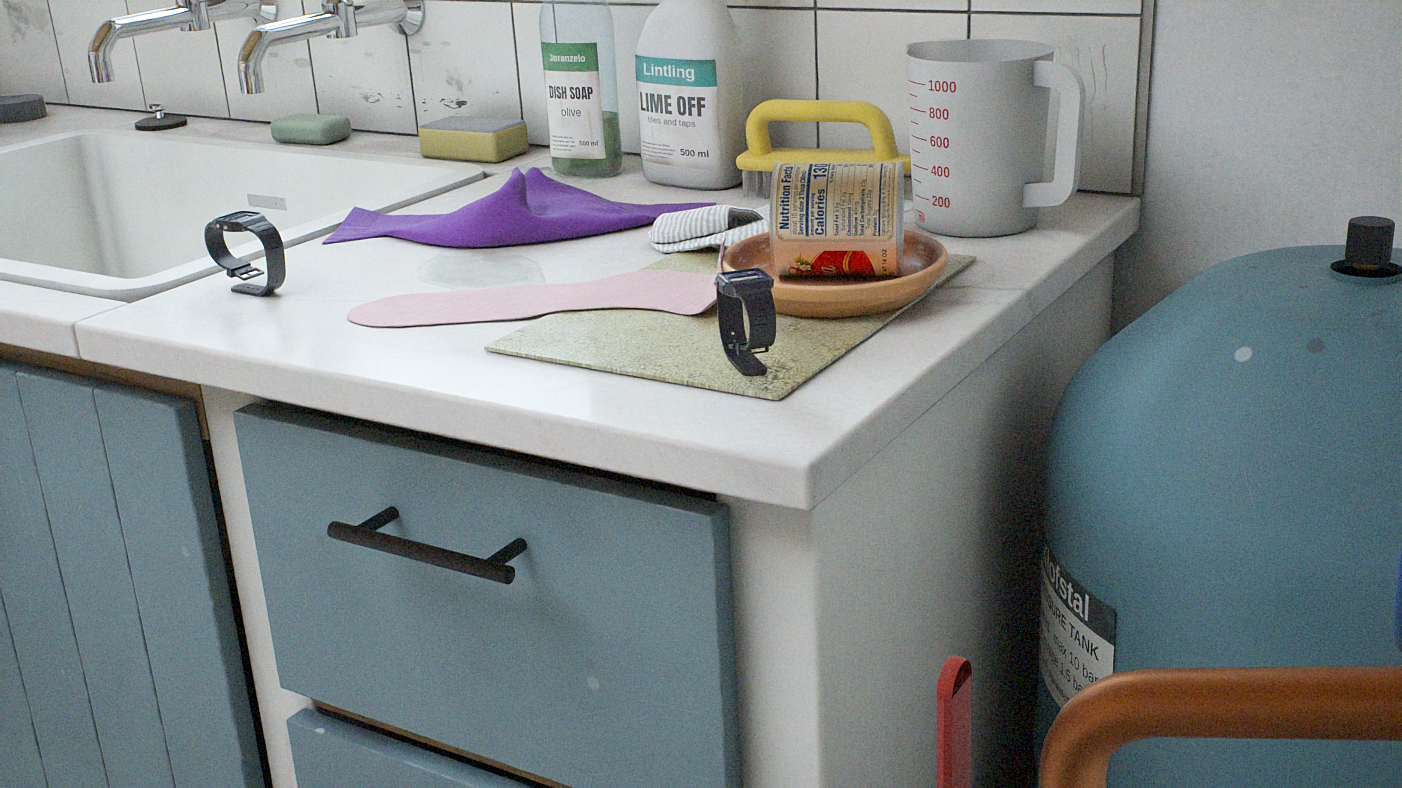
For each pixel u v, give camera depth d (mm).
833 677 931
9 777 1450
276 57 1770
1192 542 921
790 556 895
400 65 1676
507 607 1007
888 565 981
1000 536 1168
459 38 1620
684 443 850
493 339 1030
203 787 1278
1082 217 1243
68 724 1359
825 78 1409
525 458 1316
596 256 1209
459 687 1061
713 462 843
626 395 920
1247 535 899
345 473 1047
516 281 1153
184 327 1089
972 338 995
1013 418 1153
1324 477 886
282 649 1155
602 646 973
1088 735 489
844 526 911
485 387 945
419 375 971
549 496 952
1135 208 1283
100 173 1795
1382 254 981
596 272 1167
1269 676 459
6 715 1413
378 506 1041
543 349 994
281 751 1238
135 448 1166
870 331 996
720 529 900
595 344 998
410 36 1654
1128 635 980
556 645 995
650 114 1399
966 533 1100
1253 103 1226
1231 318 970
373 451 1025
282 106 1792
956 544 1086
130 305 1146
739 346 924
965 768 539
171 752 1286
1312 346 925
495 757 1066
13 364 1233
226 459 1146
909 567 1013
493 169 1523
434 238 1257
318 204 1623
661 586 928
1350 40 1174
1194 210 1280
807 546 885
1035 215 1217
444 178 1469
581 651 984
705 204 1338
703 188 1395
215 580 1183
